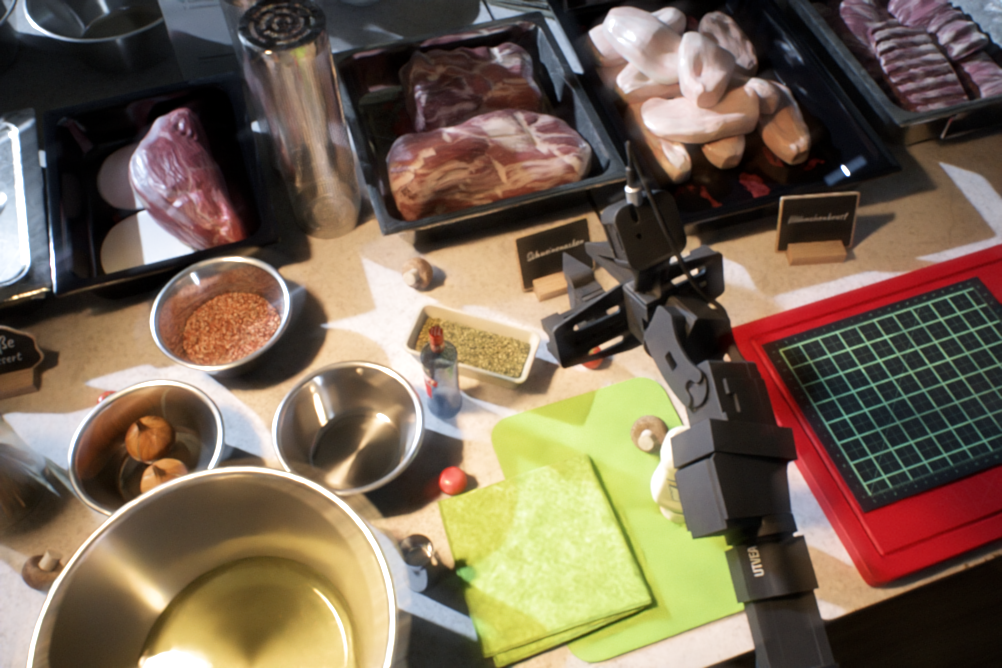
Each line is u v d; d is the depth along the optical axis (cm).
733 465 54.8
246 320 103.7
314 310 107.4
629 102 123.5
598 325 66.3
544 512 91.6
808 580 54.0
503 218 112.8
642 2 139.9
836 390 98.4
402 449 96.8
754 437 56.2
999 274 107.6
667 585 88.3
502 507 92.1
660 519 92.1
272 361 103.4
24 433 98.3
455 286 109.4
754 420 57.2
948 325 103.2
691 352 61.8
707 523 54.2
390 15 138.9
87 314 107.2
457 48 123.7
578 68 131.8
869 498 91.3
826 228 110.3
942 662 155.1
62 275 102.4
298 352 104.1
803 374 99.6
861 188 118.2
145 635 84.6
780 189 117.8
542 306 107.6
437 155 107.9
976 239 113.3
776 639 52.9
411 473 95.4
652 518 92.2
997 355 100.9
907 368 100.0
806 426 96.2
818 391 98.4
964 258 109.0
